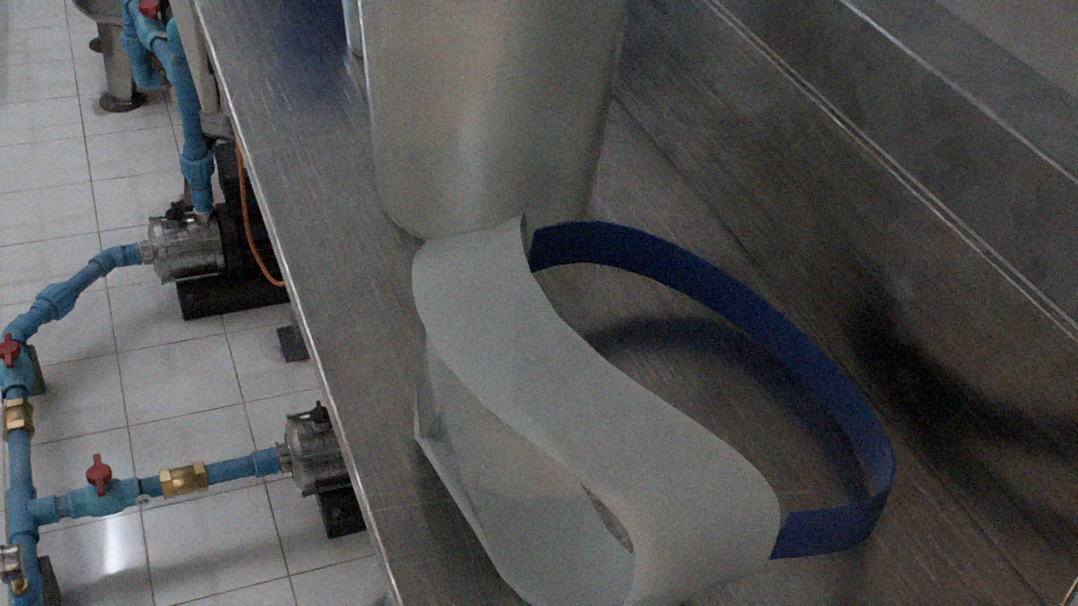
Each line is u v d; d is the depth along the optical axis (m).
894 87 0.400
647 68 0.570
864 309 0.433
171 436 2.041
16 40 3.135
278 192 0.521
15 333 2.030
